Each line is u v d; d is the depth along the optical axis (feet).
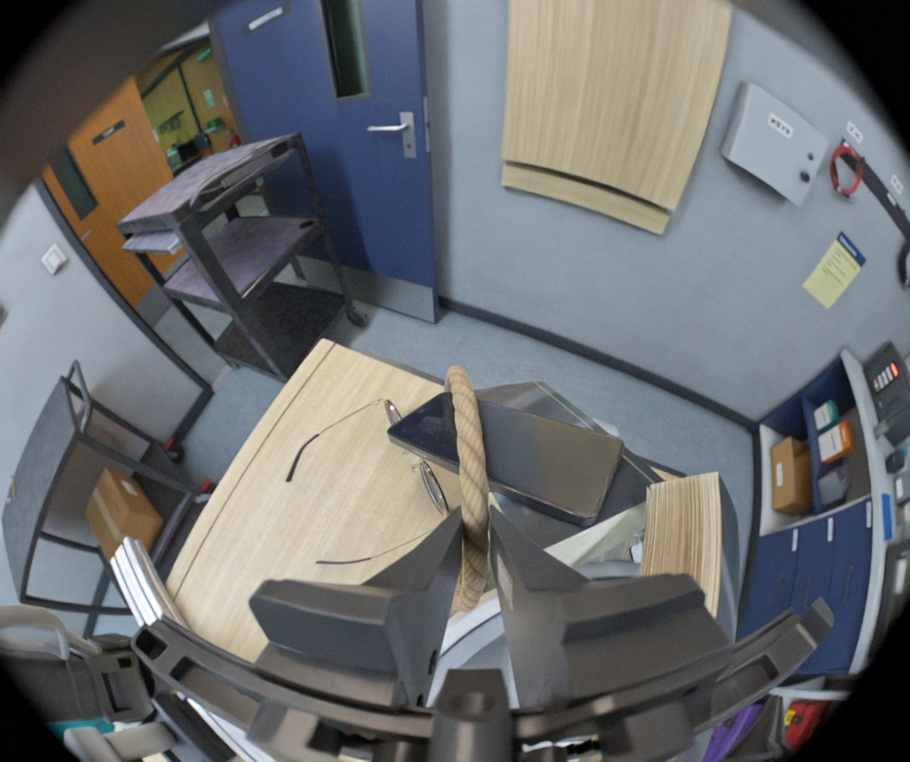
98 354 2.462
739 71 0.783
